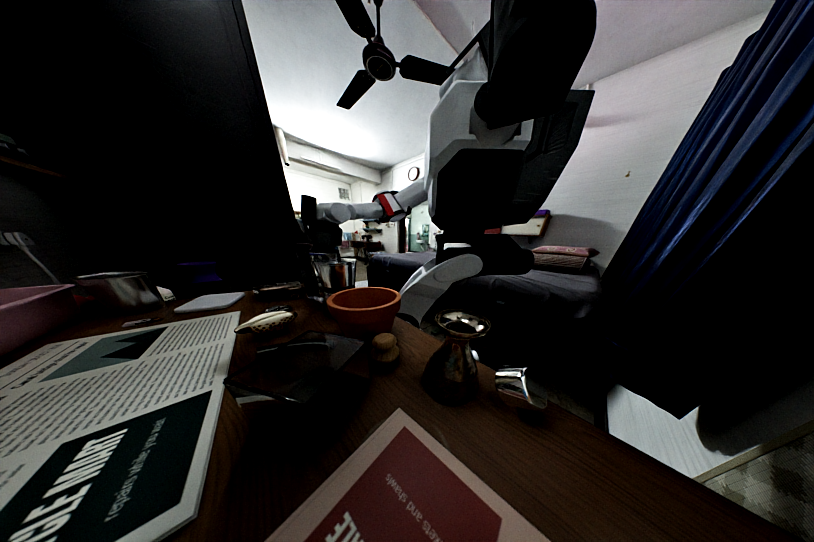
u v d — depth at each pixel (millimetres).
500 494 116
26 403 158
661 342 333
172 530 96
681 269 422
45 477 113
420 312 552
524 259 482
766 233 239
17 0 379
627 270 783
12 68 396
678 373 318
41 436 134
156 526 96
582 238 1725
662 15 992
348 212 484
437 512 106
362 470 124
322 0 991
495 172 331
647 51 1177
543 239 1951
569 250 1313
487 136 287
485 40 285
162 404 162
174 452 128
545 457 137
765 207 241
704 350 291
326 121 2060
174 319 317
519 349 991
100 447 129
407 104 1741
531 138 294
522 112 234
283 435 144
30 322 241
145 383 183
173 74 523
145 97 508
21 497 104
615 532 102
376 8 921
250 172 699
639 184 1401
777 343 236
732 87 642
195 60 539
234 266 766
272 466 125
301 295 441
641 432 479
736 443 283
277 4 1017
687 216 427
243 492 112
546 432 155
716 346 280
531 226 1850
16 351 223
